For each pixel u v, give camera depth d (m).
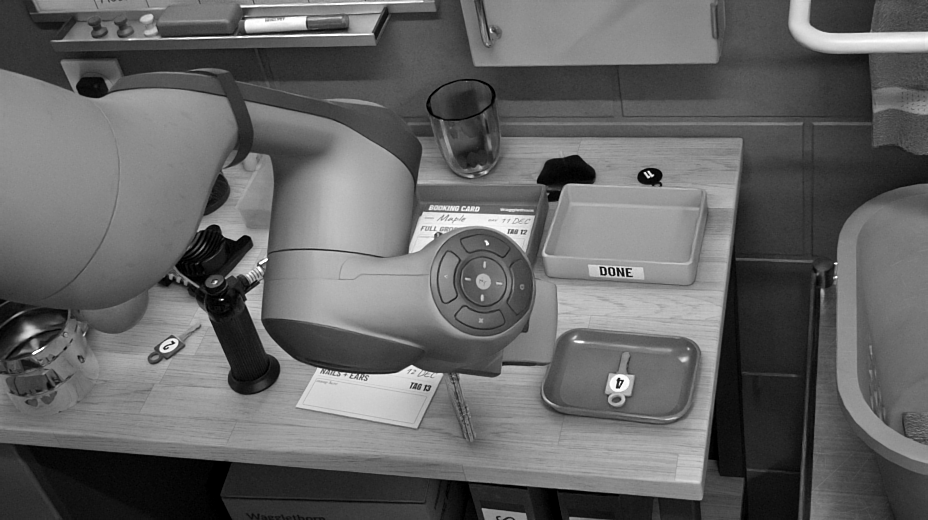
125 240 0.626
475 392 1.304
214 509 1.906
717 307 1.333
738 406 1.786
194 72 1.670
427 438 1.270
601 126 1.579
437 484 1.779
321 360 0.829
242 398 1.356
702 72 1.490
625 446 1.219
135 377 1.408
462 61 1.558
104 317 1.330
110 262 0.626
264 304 0.841
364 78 1.612
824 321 1.519
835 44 0.956
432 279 0.795
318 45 1.491
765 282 1.695
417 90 1.606
